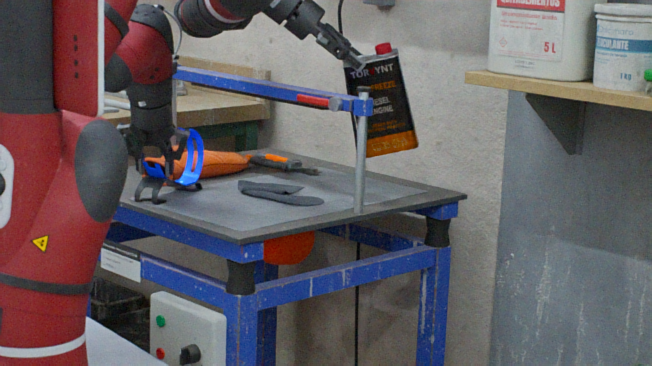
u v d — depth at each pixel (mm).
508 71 2170
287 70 2859
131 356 1762
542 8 2105
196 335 2117
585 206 2296
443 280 2452
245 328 2087
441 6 2497
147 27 2018
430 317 2459
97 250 1546
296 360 2964
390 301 2707
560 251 2350
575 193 2309
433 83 2538
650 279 2213
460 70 2481
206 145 3116
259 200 2291
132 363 1734
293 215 2184
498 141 2433
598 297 2300
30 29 1463
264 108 2876
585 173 2287
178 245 3257
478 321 2529
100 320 3135
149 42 2010
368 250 2737
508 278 2451
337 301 2832
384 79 2290
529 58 2137
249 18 2066
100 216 1528
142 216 2235
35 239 1502
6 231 1505
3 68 1478
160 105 2122
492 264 2483
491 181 2458
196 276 2167
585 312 2326
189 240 2140
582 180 2294
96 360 1741
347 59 2267
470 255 2522
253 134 2907
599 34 2044
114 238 2507
